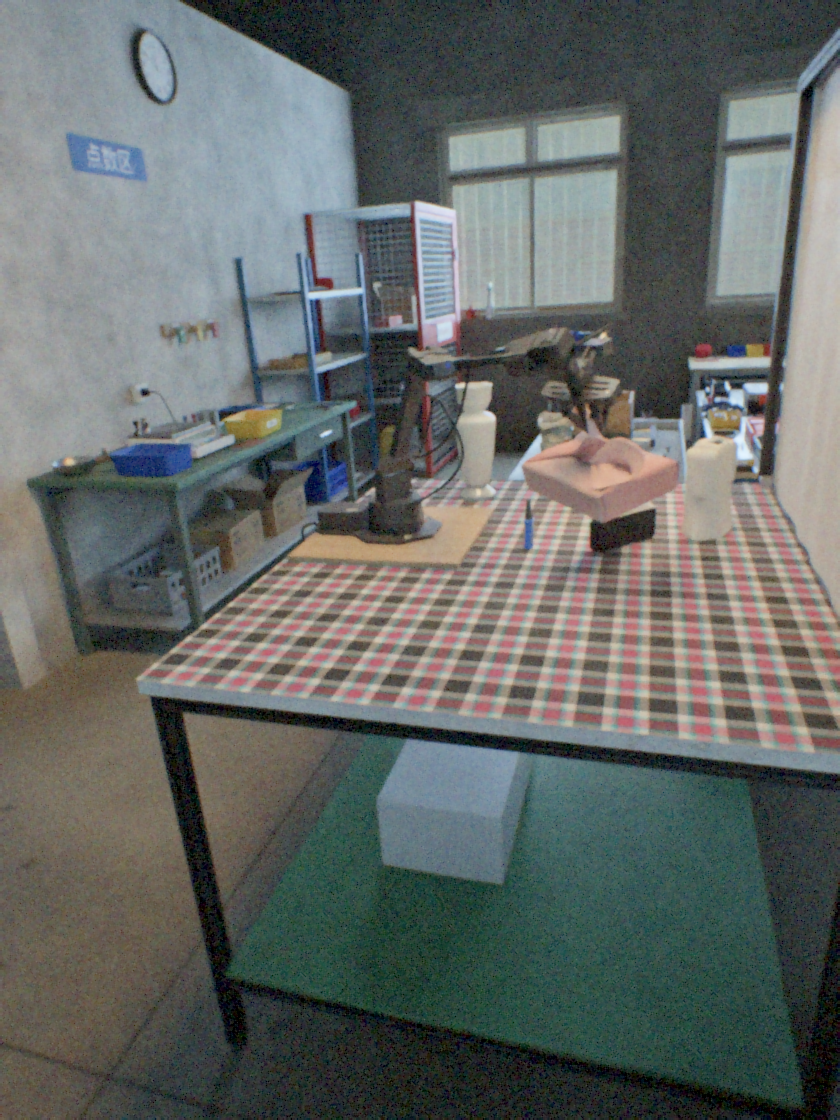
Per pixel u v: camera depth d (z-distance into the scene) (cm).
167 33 362.3
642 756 100.0
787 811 205.6
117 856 205.9
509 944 143.7
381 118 570.8
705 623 124.9
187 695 117.4
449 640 125.1
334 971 140.6
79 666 314.4
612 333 577.6
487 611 134.8
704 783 184.1
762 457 194.6
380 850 169.6
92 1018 160.1
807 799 209.6
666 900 151.2
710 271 551.2
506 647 121.4
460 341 614.4
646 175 532.8
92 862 204.4
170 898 190.4
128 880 197.2
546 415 350.1
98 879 198.2
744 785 182.5
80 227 314.5
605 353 136.7
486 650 120.9
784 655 113.3
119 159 334.5
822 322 149.8
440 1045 149.4
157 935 179.6
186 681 117.7
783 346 184.0
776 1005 128.7
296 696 111.2
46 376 301.0
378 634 128.9
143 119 348.8
